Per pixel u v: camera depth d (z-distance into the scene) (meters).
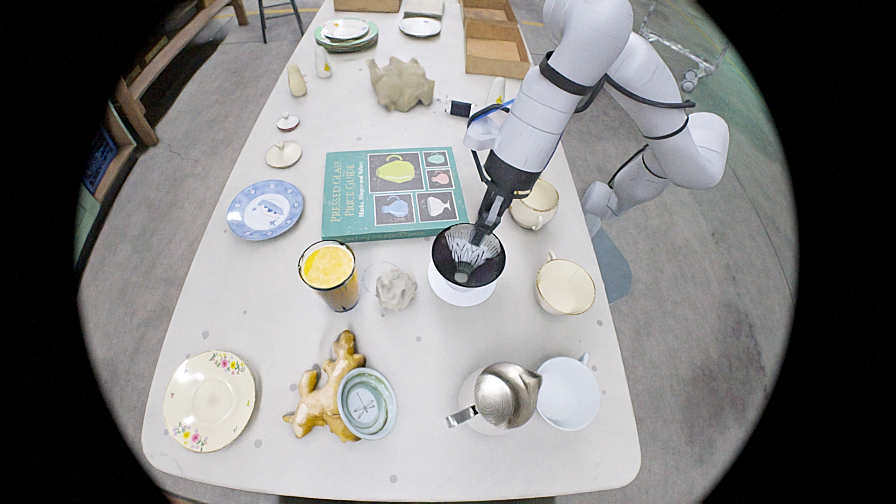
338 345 0.449
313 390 0.424
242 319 0.487
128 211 1.433
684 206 1.719
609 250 1.148
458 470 0.406
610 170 1.811
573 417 0.422
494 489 0.396
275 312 0.498
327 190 0.598
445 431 0.430
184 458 0.377
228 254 0.544
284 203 0.602
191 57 2.206
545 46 2.566
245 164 0.655
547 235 0.614
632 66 0.312
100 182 1.374
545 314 0.530
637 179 0.607
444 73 0.881
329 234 0.548
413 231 0.570
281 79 0.824
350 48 0.897
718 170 0.414
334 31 0.923
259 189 0.604
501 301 0.536
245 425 0.394
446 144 0.726
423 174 0.636
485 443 0.425
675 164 0.427
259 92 1.970
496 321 0.518
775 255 1.602
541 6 3.082
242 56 2.208
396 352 0.481
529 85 0.338
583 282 0.515
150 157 1.629
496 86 0.758
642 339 1.292
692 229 1.634
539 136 0.358
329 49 0.881
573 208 0.655
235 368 0.435
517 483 0.401
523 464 0.414
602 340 0.513
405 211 0.585
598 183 0.844
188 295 0.499
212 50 2.259
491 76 0.892
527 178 0.396
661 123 0.369
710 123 0.412
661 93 0.335
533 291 0.550
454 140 0.735
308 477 0.387
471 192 0.656
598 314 0.536
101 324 1.132
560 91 0.321
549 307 0.481
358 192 0.600
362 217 0.571
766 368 1.240
